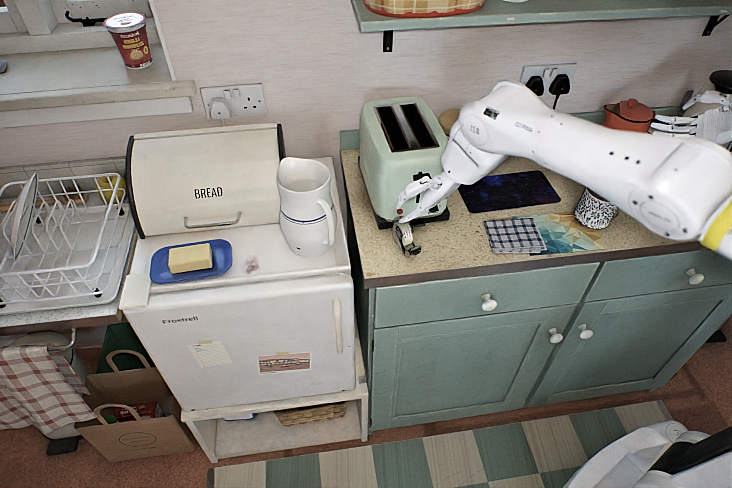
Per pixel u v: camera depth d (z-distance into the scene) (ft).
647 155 1.876
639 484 3.448
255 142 3.703
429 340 4.199
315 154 4.531
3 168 4.101
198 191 3.599
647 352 5.047
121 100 3.763
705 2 3.387
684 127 3.439
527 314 4.084
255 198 3.675
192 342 3.643
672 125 3.484
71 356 5.036
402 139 3.583
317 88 4.054
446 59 4.038
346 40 3.797
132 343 6.033
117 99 3.752
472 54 4.040
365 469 5.329
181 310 3.353
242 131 3.838
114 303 3.511
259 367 4.032
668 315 4.537
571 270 3.720
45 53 4.146
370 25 3.095
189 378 4.001
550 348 4.587
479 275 3.591
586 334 4.276
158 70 3.930
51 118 3.827
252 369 4.043
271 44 3.731
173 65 3.731
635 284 4.005
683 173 1.764
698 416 5.760
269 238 3.738
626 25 4.049
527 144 2.289
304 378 4.278
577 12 3.233
